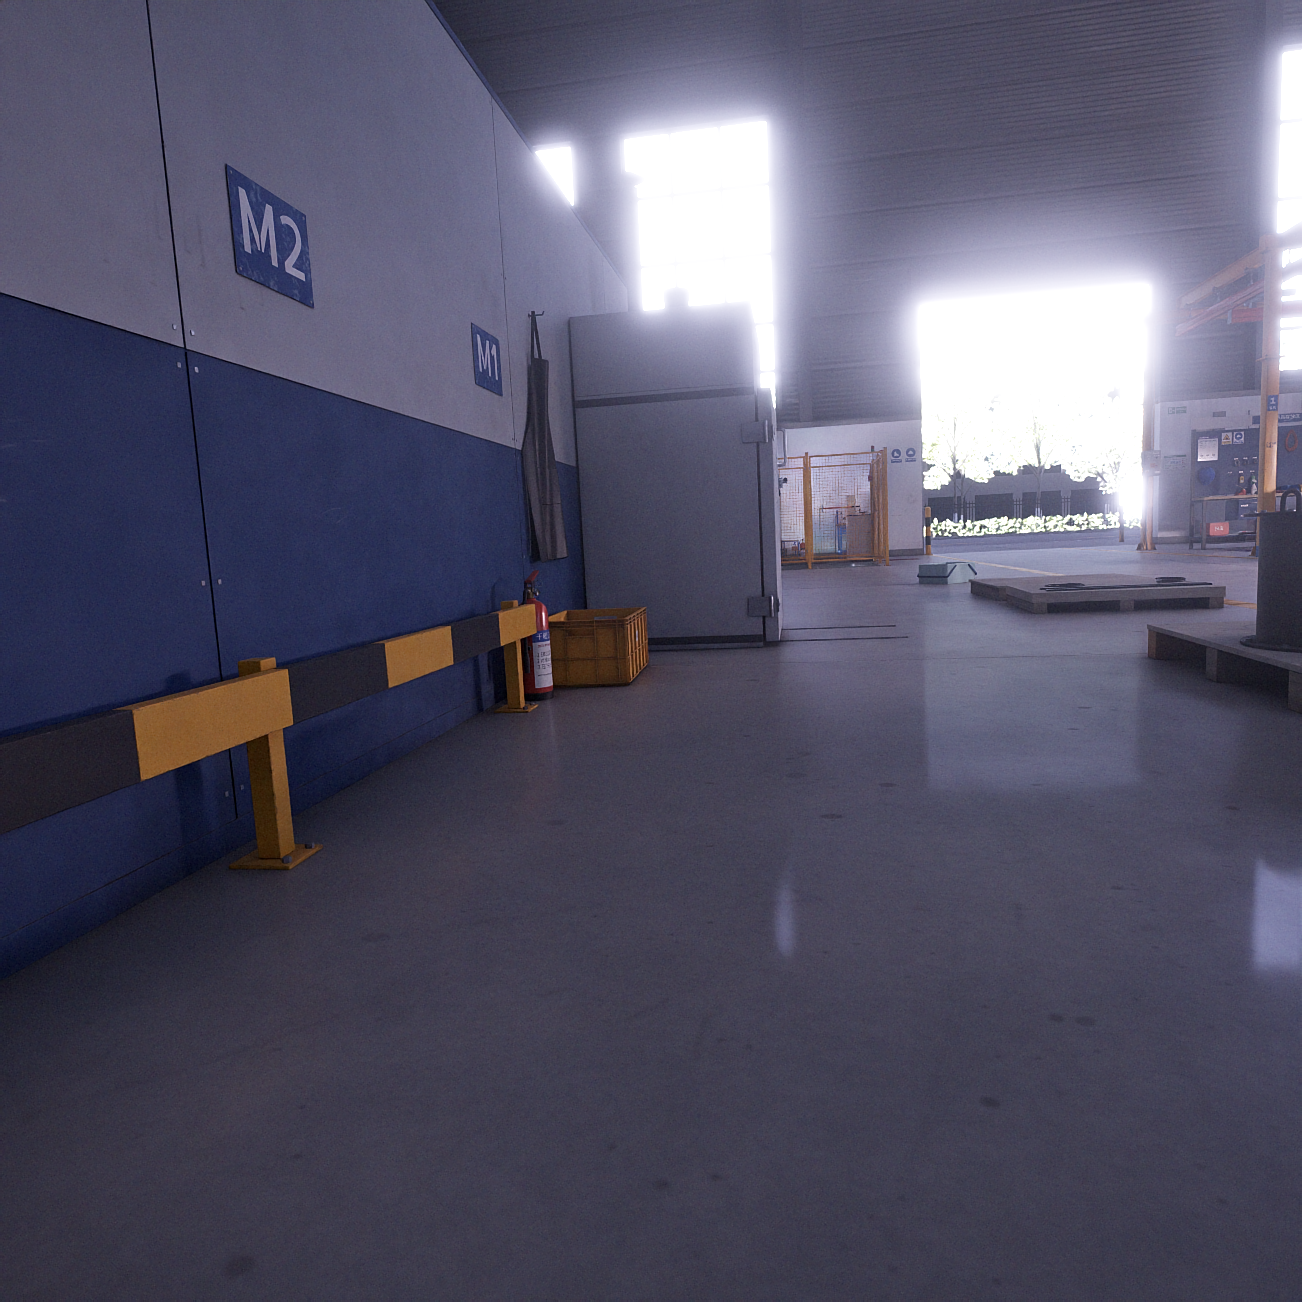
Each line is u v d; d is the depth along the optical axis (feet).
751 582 15.048
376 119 8.245
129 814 4.985
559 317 14.513
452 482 9.800
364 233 7.946
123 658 4.976
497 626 9.298
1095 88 58.592
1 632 4.222
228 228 6.022
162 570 5.301
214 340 5.841
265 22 6.525
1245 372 58.580
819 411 64.080
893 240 61.794
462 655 8.317
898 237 61.770
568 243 15.249
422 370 9.098
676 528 15.149
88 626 4.738
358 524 7.678
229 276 6.017
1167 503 58.933
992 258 58.677
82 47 4.816
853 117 61.228
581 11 63.377
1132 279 58.523
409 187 8.919
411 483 8.758
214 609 5.766
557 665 11.908
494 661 10.963
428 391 9.231
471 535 10.320
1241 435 47.095
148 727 4.310
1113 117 58.588
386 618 8.144
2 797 3.516
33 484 4.424
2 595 4.234
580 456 15.273
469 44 64.991
